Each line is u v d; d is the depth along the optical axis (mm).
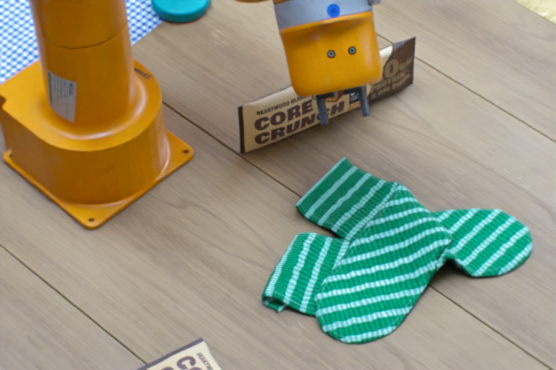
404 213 1352
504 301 1308
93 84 1305
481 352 1273
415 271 1317
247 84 1491
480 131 1443
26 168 1405
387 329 1286
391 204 1362
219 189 1401
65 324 1302
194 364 1251
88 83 1303
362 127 1449
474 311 1302
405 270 1320
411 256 1324
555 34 1531
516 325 1291
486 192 1392
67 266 1344
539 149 1426
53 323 1303
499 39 1527
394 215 1353
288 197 1392
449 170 1410
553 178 1401
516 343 1279
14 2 1580
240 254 1349
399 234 1339
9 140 1398
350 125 1451
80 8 1240
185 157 1420
